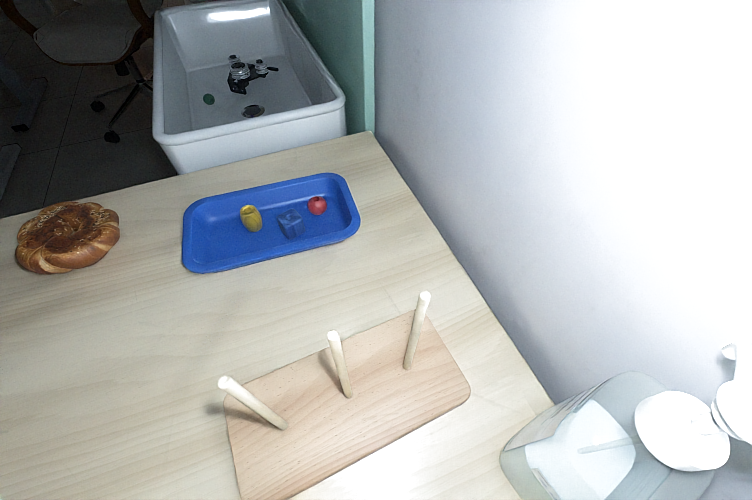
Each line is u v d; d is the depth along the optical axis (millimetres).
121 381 319
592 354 275
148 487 268
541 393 315
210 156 520
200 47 875
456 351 339
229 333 349
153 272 394
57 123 1930
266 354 336
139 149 1783
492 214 349
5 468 274
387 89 505
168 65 689
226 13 842
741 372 136
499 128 299
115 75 2282
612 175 212
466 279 391
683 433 146
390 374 308
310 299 374
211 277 390
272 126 522
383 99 532
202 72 896
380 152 534
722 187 161
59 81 2233
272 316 361
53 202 1540
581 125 222
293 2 794
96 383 317
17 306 365
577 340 287
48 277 388
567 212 256
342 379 245
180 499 264
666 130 176
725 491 203
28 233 378
